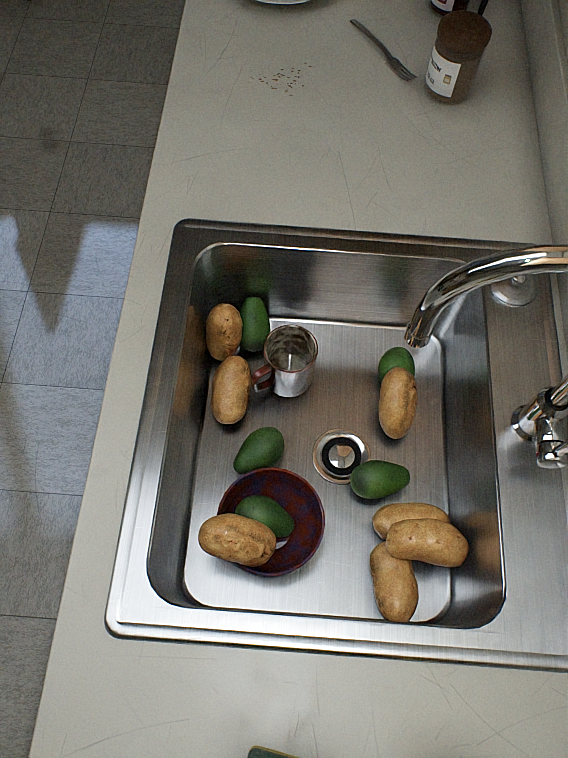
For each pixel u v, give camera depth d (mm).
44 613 1569
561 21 1013
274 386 1009
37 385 1826
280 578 914
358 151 1022
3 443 1750
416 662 707
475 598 821
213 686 691
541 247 509
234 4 1164
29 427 1772
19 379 1832
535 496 788
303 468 984
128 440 806
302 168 1003
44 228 2058
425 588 914
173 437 837
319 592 907
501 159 1023
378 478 921
